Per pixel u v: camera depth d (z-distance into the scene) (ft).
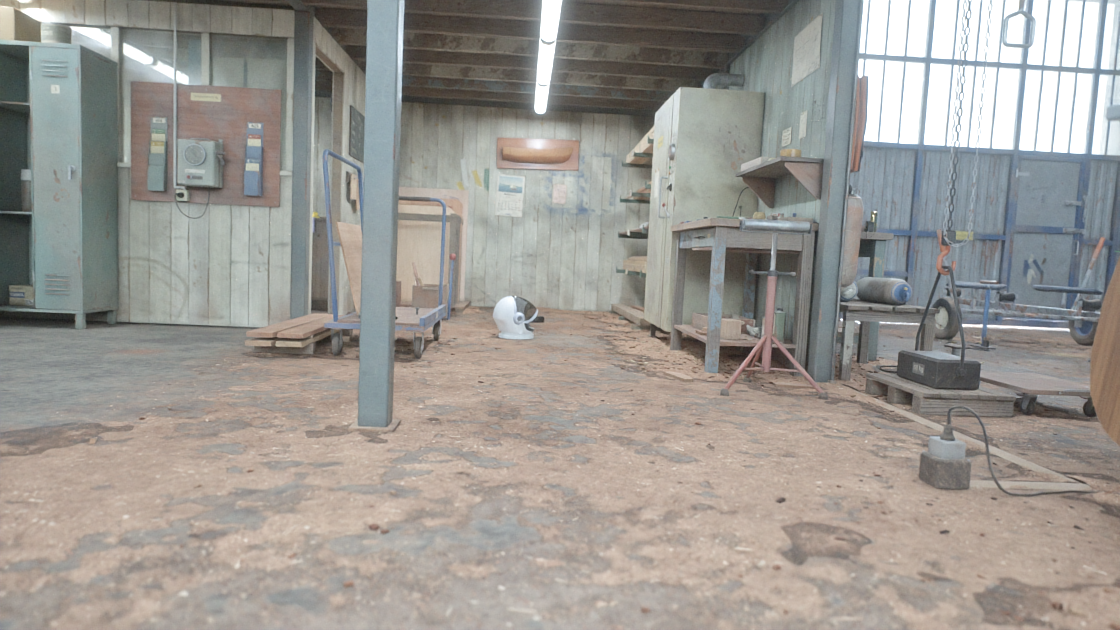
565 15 16.158
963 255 28.563
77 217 15.082
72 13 16.035
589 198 26.523
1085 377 15.117
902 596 4.497
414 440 7.634
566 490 6.233
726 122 16.047
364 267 7.842
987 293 20.250
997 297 23.083
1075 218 28.585
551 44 16.945
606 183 26.506
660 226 17.474
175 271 16.630
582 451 7.511
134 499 5.540
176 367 11.294
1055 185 28.460
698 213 16.185
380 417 7.991
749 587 4.522
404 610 4.032
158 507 5.399
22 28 15.185
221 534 4.957
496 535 5.166
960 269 28.595
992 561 5.116
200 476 6.150
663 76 20.751
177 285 16.659
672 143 16.291
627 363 14.029
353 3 15.890
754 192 15.143
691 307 16.358
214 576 4.333
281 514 5.374
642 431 8.512
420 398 9.807
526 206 26.420
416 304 20.584
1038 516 6.132
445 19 17.446
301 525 5.182
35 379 9.870
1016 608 4.406
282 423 8.092
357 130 21.146
